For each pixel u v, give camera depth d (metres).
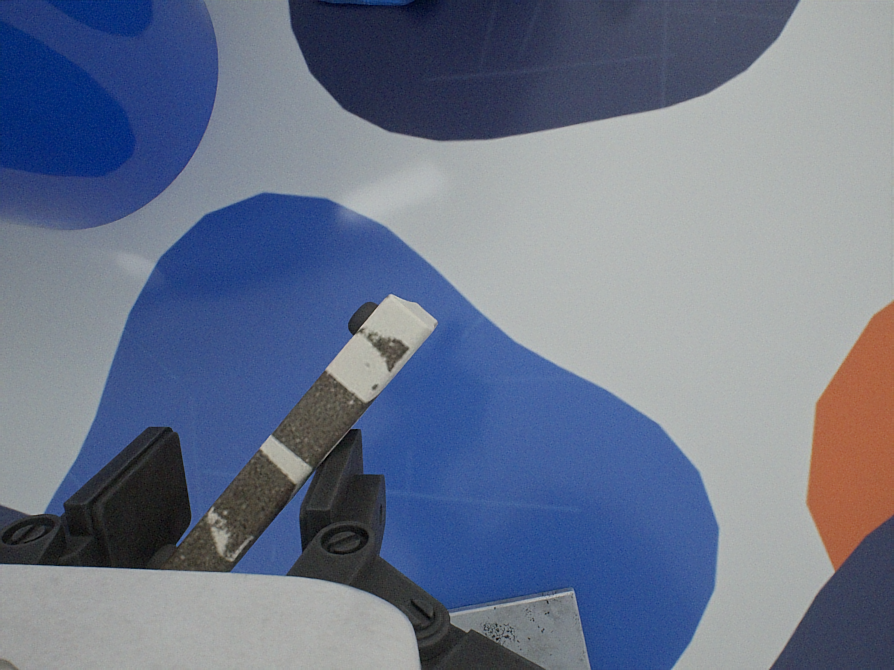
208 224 0.399
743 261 0.376
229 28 0.397
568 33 0.382
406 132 0.389
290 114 0.394
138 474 0.140
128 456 0.142
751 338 0.376
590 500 0.384
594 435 0.383
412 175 0.389
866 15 0.369
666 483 0.380
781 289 0.374
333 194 0.393
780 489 0.375
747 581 0.377
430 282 0.389
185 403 0.401
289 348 0.396
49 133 0.278
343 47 0.392
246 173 0.397
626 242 0.381
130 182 0.363
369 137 0.391
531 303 0.385
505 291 0.386
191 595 0.081
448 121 0.387
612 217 0.381
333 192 0.393
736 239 0.376
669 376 0.380
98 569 0.085
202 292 0.400
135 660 0.070
